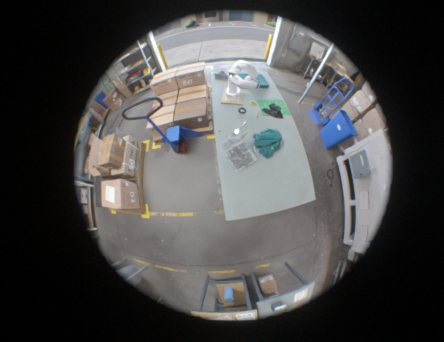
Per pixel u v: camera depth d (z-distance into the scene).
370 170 0.845
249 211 0.823
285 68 2.590
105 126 1.939
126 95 2.085
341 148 1.807
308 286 0.583
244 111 1.031
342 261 1.136
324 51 1.482
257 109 1.061
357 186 1.109
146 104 2.069
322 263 1.257
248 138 0.972
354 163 1.107
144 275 1.080
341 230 1.440
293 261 1.332
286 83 2.350
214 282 1.071
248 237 1.471
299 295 0.545
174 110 1.499
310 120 2.044
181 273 1.226
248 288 1.179
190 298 1.027
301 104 2.157
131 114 2.002
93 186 1.447
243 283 1.011
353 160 1.124
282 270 1.287
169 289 1.053
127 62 1.280
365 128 1.054
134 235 1.340
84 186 1.252
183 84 1.553
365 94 0.855
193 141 1.821
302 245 1.414
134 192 1.339
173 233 1.435
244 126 1.002
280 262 1.339
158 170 1.680
